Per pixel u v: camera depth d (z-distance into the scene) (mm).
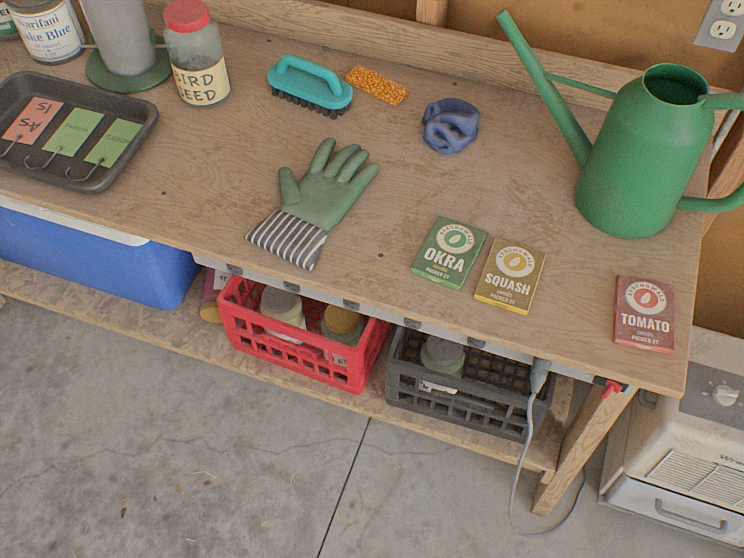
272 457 1795
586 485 1754
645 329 1004
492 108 1282
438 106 1233
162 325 1671
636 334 999
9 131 1241
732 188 1346
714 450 1298
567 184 1177
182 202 1155
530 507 1723
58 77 1332
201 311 1623
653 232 1104
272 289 1515
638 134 962
